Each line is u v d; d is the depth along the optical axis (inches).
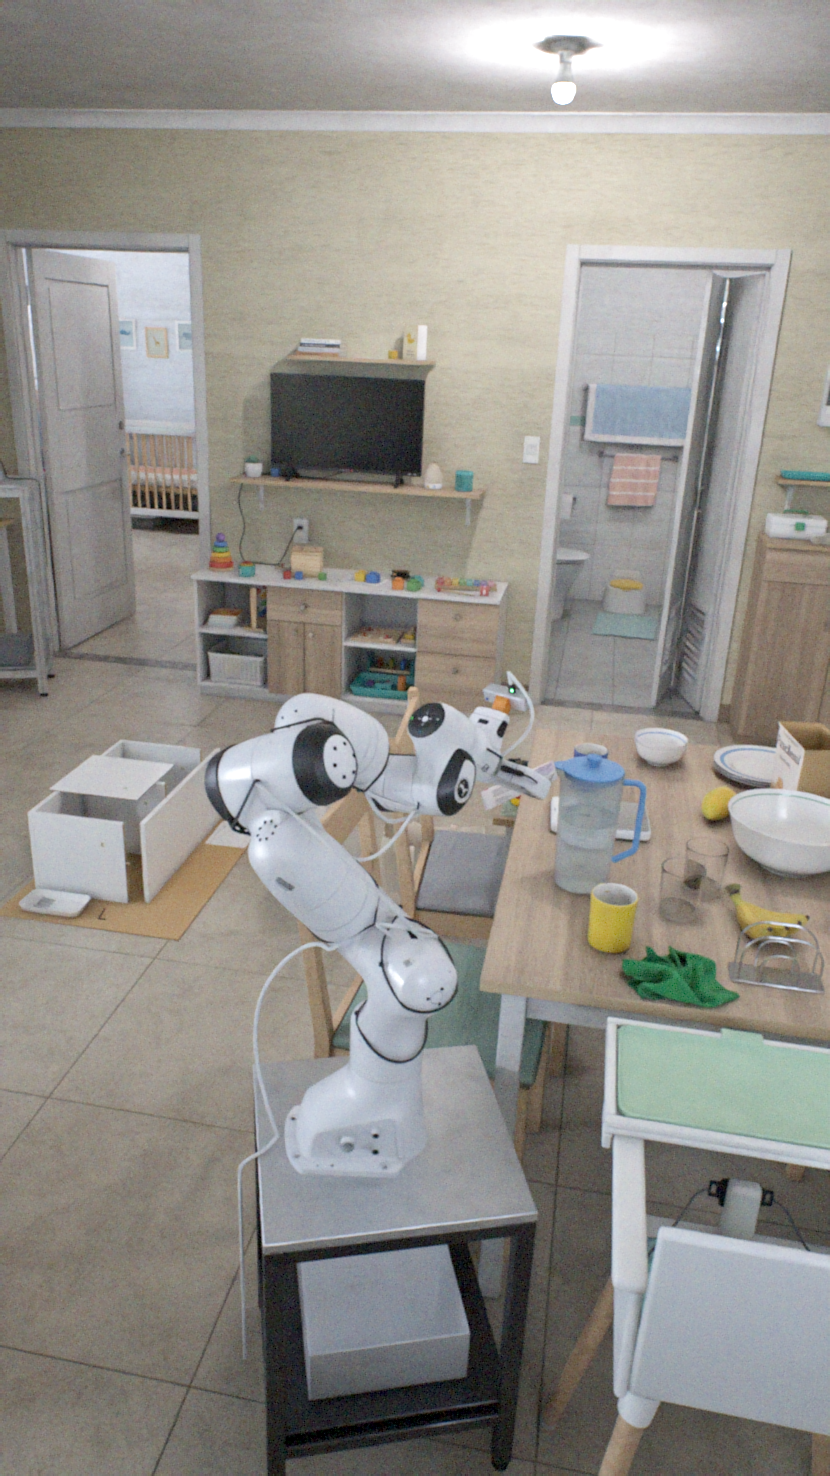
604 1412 69.34
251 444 196.87
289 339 188.69
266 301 187.09
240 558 205.40
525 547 193.99
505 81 147.82
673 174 168.13
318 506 198.68
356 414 185.95
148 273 357.74
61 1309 74.96
